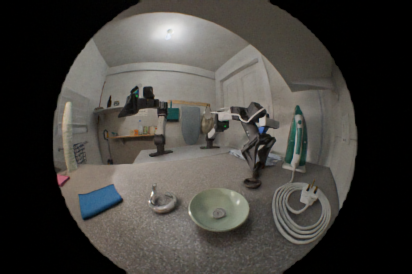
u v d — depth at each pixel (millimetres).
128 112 298
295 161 217
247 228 88
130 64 847
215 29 519
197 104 1490
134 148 1127
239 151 530
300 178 173
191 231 93
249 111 307
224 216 115
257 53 650
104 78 631
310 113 369
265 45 108
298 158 206
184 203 158
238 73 1101
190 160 438
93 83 409
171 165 366
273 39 75
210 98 1604
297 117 211
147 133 1074
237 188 207
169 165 365
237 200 138
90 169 169
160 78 1162
